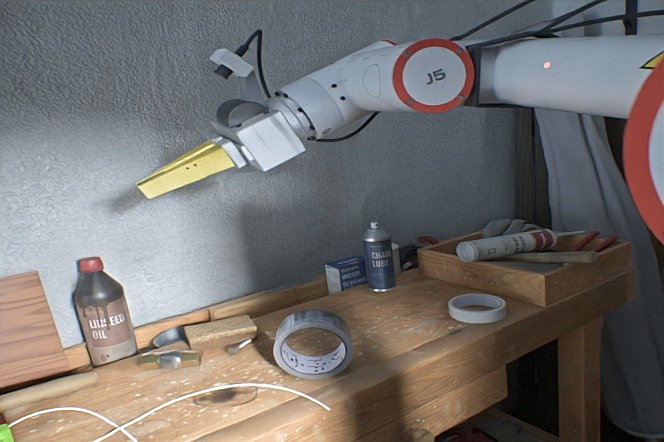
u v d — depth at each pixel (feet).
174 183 1.869
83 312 2.939
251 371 2.696
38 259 3.136
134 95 3.295
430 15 4.528
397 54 1.584
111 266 3.375
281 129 1.809
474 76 1.666
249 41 1.854
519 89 1.617
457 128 4.916
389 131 4.461
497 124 5.212
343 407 2.388
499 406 5.942
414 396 2.640
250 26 3.638
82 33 3.077
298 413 2.290
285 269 4.089
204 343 2.982
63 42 3.033
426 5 4.493
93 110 3.172
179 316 3.541
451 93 1.644
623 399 4.561
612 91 1.315
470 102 1.715
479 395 2.945
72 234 3.212
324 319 2.543
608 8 5.035
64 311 3.262
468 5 4.754
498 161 5.295
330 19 3.990
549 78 1.488
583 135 4.738
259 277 3.986
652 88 0.622
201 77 3.511
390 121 4.451
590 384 3.625
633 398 4.457
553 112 4.838
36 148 3.040
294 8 3.811
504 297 3.385
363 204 4.417
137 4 3.227
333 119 1.929
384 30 4.287
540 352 5.486
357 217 4.406
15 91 2.937
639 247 4.554
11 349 2.975
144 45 3.288
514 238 3.615
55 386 2.552
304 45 3.898
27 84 2.965
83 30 3.078
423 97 1.617
